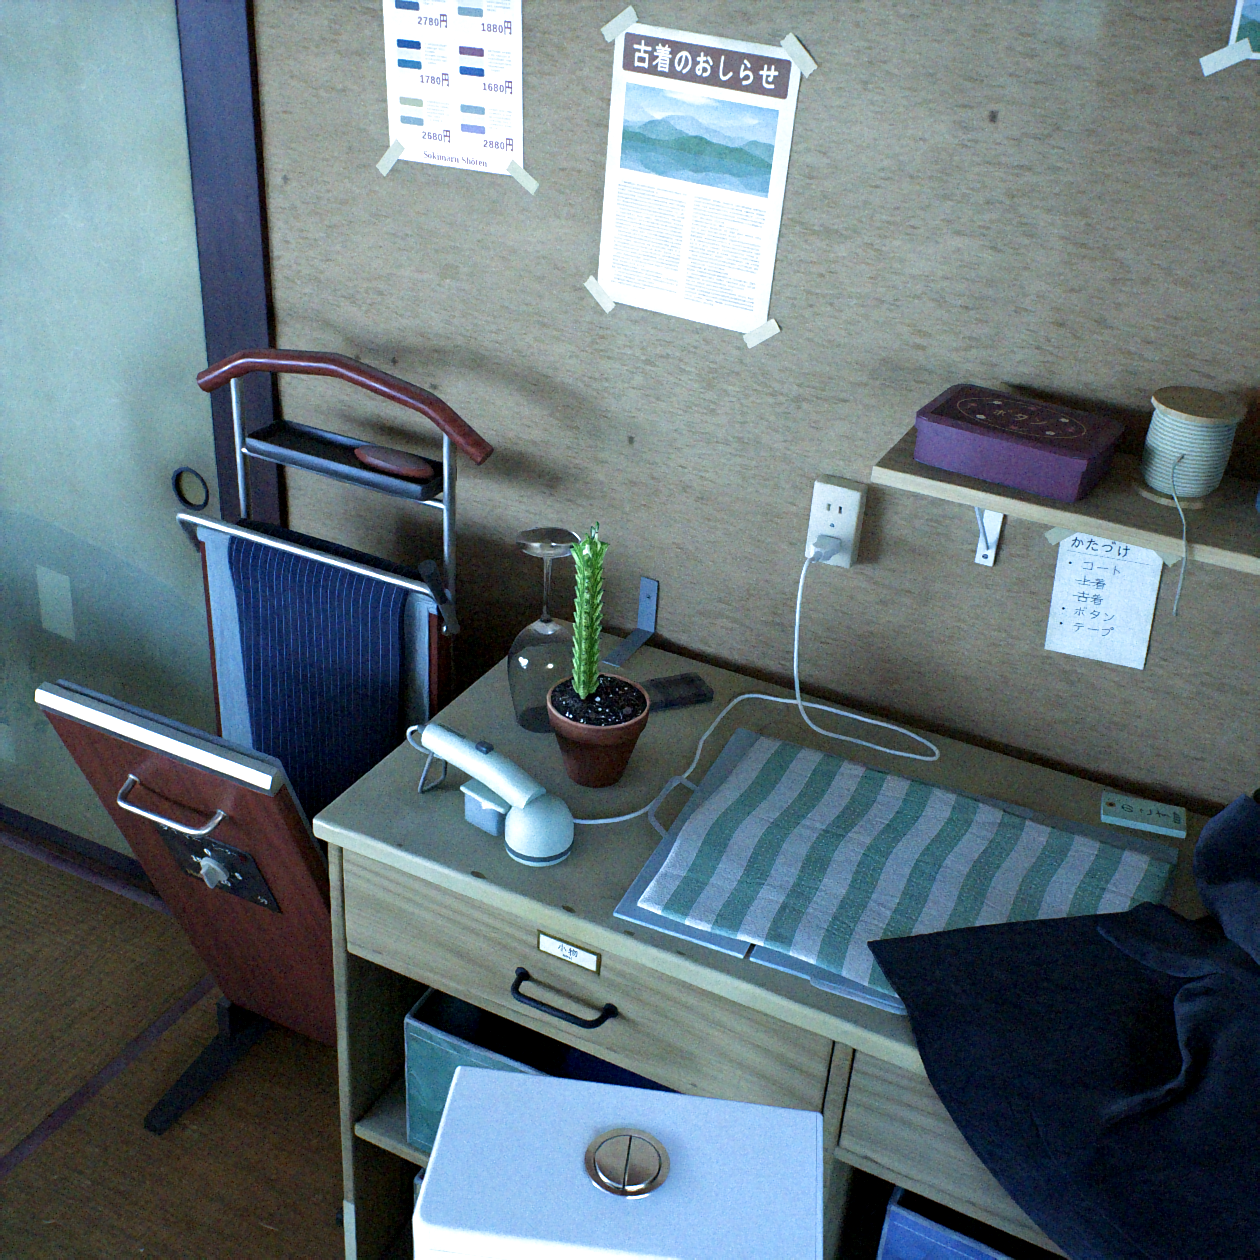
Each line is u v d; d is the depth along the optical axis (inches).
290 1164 84.42
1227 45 52.88
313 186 72.91
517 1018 60.92
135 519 89.39
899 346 62.86
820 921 56.16
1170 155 55.15
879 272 61.91
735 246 64.21
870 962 54.29
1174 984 53.91
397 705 73.07
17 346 87.66
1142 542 54.17
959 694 68.58
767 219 63.06
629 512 72.58
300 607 73.20
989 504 56.20
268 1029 92.87
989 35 56.21
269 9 69.85
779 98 60.68
